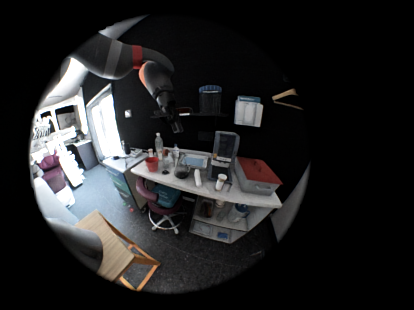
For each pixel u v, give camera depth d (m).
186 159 0.816
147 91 0.838
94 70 0.155
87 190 1.482
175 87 0.701
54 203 0.550
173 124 0.315
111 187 1.643
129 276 0.384
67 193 1.129
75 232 0.154
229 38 0.306
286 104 0.300
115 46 0.130
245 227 0.452
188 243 0.730
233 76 0.456
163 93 0.293
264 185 0.309
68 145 2.329
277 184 0.268
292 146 0.384
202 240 0.738
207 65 0.501
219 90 0.484
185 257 0.588
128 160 0.920
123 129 1.271
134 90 0.902
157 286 0.326
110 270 0.134
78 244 0.131
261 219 0.340
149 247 0.699
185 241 0.756
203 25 0.315
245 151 0.637
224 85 0.520
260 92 0.405
